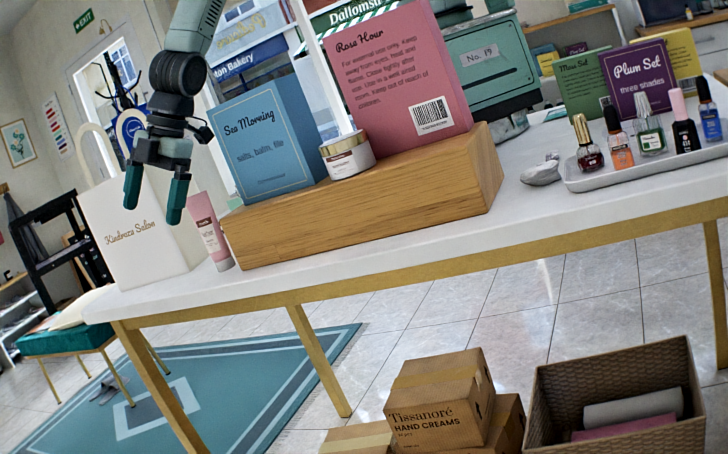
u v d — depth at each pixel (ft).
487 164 2.391
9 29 14.571
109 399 8.226
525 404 4.761
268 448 5.548
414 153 2.396
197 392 7.453
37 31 14.286
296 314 5.314
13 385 10.918
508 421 3.893
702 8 7.752
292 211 2.559
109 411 7.764
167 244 3.237
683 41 2.678
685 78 2.757
